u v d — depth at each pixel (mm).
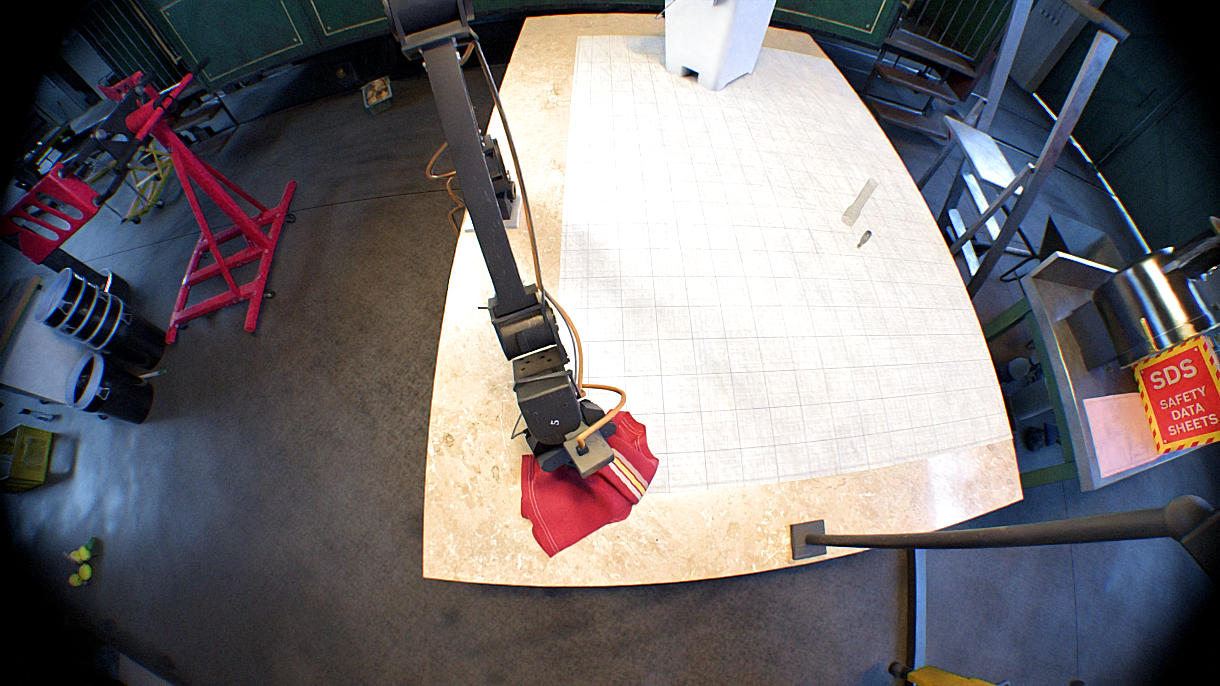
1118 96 2263
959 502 596
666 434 650
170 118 1846
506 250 423
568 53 1134
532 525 587
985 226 1141
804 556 561
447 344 704
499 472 618
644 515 599
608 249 791
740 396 678
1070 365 697
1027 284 825
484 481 611
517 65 1101
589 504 584
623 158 903
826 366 704
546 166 889
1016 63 3524
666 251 793
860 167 946
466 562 558
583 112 980
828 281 781
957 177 1306
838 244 823
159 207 2028
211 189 1208
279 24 1457
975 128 1064
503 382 679
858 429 656
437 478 609
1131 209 2461
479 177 378
